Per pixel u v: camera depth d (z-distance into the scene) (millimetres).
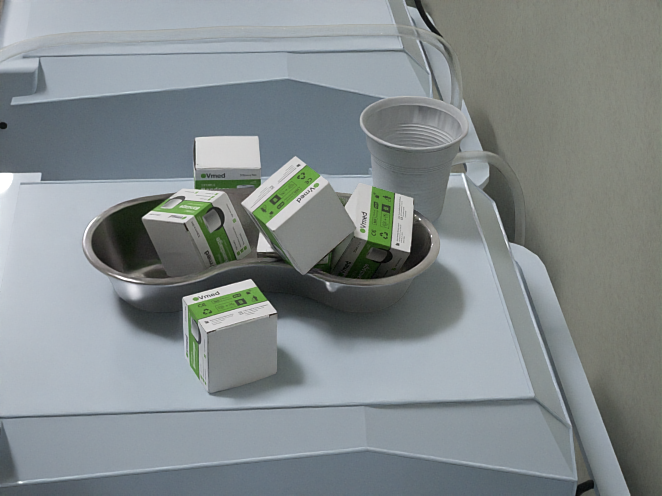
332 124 1336
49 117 1300
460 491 914
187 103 1307
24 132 1306
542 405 912
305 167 925
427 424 904
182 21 1364
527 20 1538
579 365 1123
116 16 1368
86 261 1021
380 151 1035
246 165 1059
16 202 1086
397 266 962
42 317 963
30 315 965
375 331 962
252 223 1027
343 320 971
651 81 1177
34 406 886
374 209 961
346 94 1320
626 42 1232
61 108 1296
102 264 939
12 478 875
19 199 1087
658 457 1209
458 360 939
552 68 1455
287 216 903
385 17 1386
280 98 1315
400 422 900
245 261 947
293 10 1393
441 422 905
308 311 979
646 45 1184
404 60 1331
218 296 904
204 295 904
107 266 937
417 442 897
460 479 907
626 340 1274
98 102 1296
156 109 1307
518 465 911
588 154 1353
